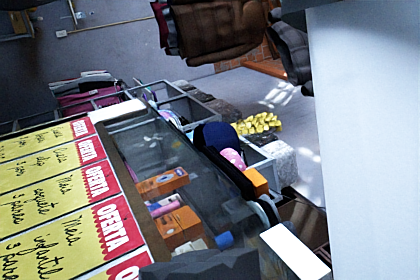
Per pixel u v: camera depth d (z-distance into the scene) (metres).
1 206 0.802
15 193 0.848
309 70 1.876
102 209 0.739
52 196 0.813
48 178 0.907
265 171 2.897
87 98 4.645
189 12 2.881
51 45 5.245
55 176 0.912
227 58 3.124
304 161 3.326
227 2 3.049
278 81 5.695
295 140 3.740
